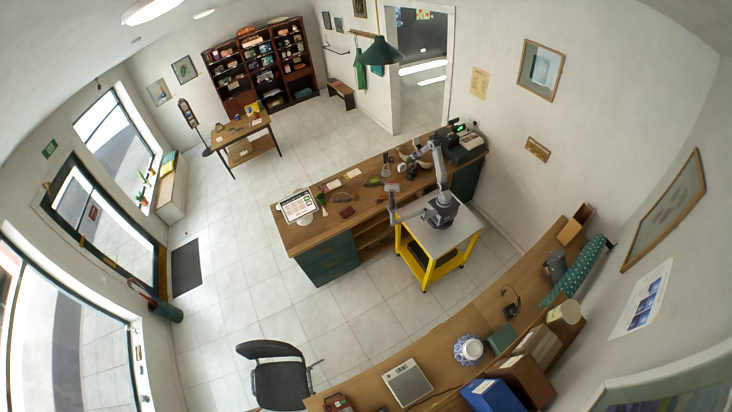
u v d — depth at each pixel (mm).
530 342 603
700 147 303
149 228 2779
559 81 1248
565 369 492
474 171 2473
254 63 4416
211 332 2237
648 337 227
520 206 2188
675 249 308
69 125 1394
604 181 1211
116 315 1598
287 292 2527
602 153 1157
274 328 2262
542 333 610
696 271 164
